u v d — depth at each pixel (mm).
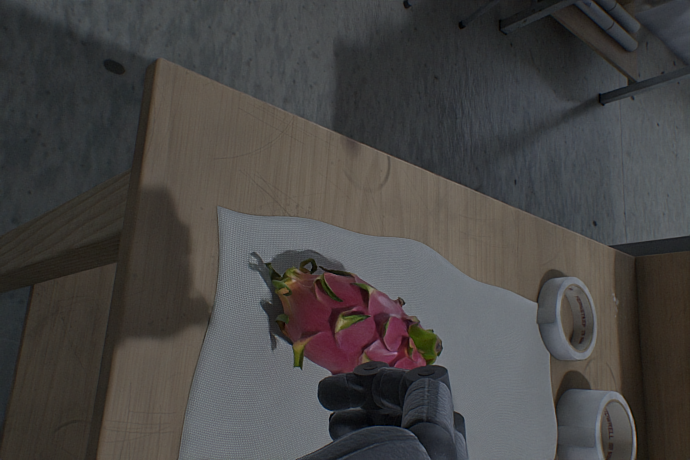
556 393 722
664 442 842
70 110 1232
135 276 396
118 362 382
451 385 594
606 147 2915
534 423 680
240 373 438
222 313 435
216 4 1506
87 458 377
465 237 644
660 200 3269
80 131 1239
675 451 830
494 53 2353
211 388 421
